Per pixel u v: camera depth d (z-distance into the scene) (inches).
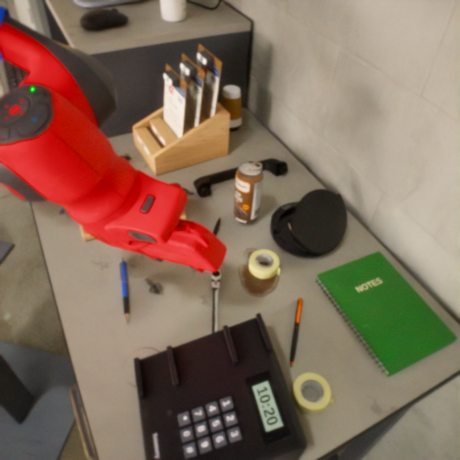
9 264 74.40
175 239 19.11
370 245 32.75
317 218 30.41
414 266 30.84
